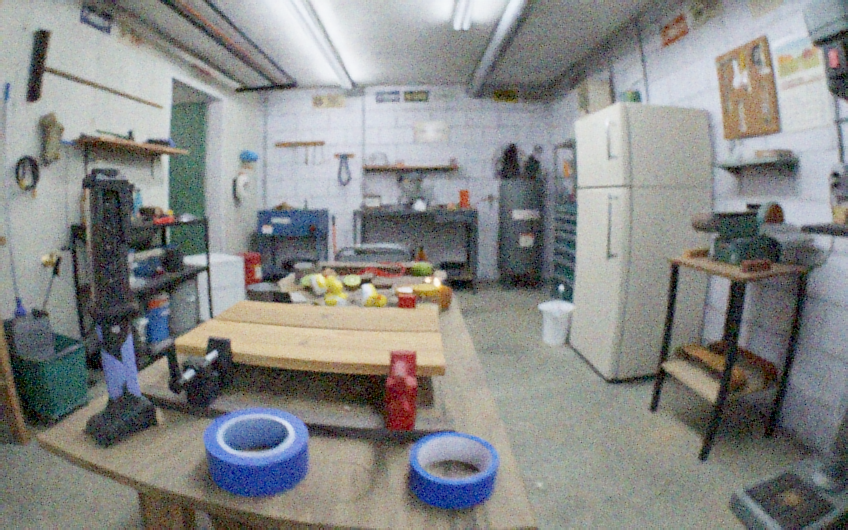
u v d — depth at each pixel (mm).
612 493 963
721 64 1477
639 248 1725
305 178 4766
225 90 3939
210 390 490
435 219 3967
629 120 1734
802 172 1022
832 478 460
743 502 631
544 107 4381
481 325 2955
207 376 486
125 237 430
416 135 4586
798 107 1013
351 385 608
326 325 716
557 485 1078
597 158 2024
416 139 4586
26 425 1219
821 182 913
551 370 2040
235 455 344
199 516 965
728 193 1542
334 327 705
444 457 398
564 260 2874
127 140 2177
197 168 3904
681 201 1687
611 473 1070
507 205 4004
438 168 4557
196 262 2998
